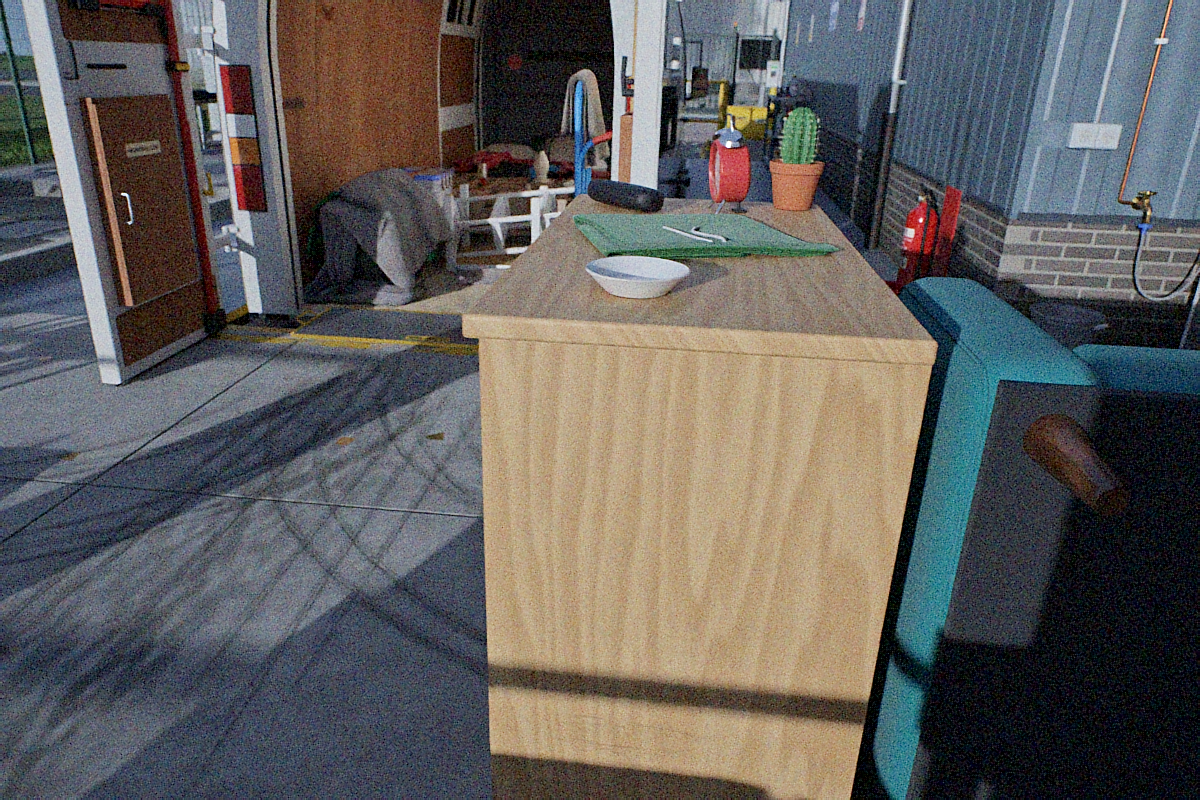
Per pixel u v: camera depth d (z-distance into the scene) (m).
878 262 5.510
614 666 0.909
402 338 3.724
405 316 4.044
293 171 4.211
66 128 2.760
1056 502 0.844
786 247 1.035
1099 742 0.946
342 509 2.316
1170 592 0.866
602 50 7.455
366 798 1.413
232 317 4.102
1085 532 0.853
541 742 0.962
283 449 2.660
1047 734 0.950
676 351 0.767
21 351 3.458
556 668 0.920
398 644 1.787
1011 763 0.971
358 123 4.981
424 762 1.489
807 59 10.616
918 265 4.405
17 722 1.553
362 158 5.078
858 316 0.797
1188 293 3.602
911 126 5.274
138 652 1.742
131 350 3.141
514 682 0.934
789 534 0.824
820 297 0.860
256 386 3.160
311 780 1.445
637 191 1.299
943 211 4.472
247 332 3.773
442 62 6.604
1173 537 0.843
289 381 3.218
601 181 1.370
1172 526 0.839
